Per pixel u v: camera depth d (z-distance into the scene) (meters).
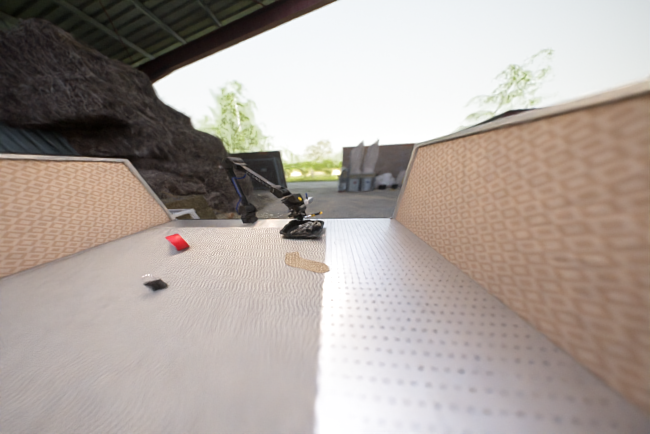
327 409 0.230
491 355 0.286
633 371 0.222
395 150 6.647
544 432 0.203
